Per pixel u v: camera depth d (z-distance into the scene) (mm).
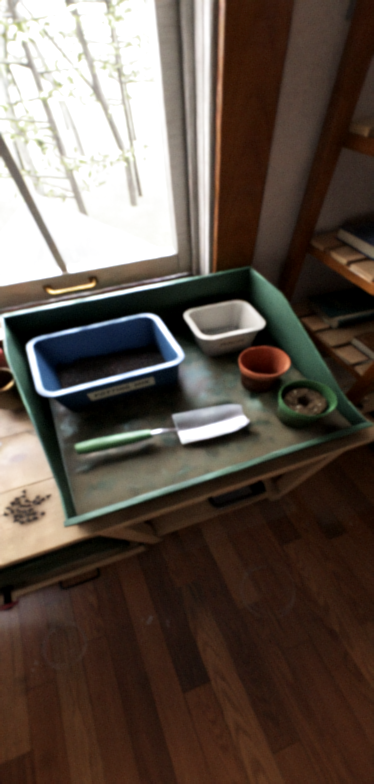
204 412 551
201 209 598
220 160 489
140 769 788
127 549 1016
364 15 379
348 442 534
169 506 469
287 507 1201
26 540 442
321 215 663
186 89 453
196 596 1022
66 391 486
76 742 819
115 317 638
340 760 791
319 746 807
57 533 448
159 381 569
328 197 630
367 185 635
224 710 852
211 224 597
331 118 473
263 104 443
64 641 954
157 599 1018
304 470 780
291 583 1040
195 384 620
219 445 530
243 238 630
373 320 804
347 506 1199
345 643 938
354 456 1334
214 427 552
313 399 511
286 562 1080
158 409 582
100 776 782
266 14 367
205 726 833
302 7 382
